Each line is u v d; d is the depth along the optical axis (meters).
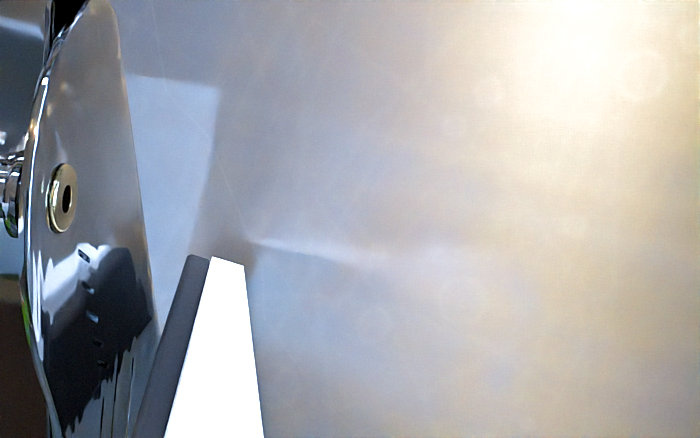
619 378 0.114
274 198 0.116
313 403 0.118
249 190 0.116
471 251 0.114
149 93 0.115
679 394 0.114
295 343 0.118
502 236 0.114
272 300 0.117
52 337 0.087
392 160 0.114
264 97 0.114
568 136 0.112
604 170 0.112
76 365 0.093
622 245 0.112
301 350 0.118
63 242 0.087
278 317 0.117
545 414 0.116
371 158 0.114
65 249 0.088
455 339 0.116
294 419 0.119
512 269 0.114
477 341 0.115
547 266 0.114
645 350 0.114
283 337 0.118
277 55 0.113
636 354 0.114
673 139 0.110
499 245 0.114
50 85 0.082
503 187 0.113
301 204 0.115
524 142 0.112
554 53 0.111
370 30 0.112
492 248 0.114
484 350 0.115
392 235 0.115
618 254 0.113
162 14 0.114
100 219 0.095
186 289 0.107
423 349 0.116
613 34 0.110
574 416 0.115
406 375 0.117
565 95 0.111
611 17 0.109
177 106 0.115
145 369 0.112
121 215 0.100
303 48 0.113
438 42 0.112
